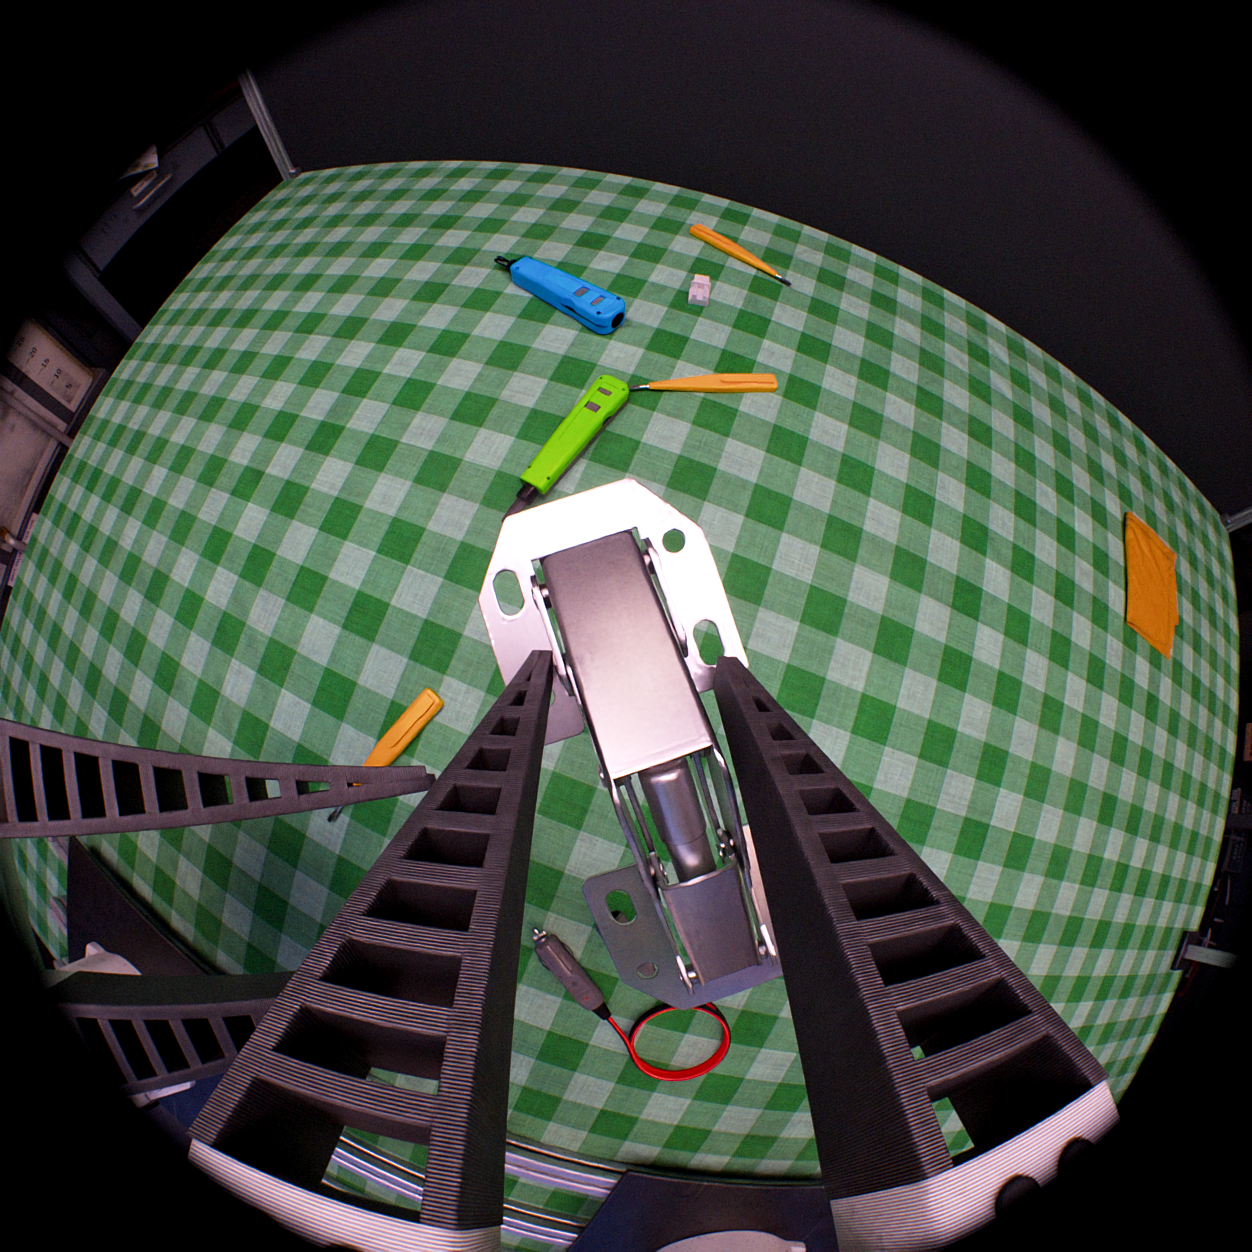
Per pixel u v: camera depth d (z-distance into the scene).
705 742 0.080
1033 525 0.425
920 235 0.438
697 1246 0.224
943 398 0.450
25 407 0.462
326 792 0.068
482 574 0.390
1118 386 0.449
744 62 0.298
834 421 0.433
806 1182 0.278
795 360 0.446
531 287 0.440
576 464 0.412
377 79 0.354
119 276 0.823
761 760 0.071
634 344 0.441
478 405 0.421
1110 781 0.374
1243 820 0.649
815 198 0.455
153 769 0.054
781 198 0.475
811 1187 0.253
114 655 0.358
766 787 0.067
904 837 0.361
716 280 0.466
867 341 0.459
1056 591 0.412
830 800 0.065
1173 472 0.473
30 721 0.331
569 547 0.107
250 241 0.487
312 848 0.340
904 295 0.483
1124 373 0.423
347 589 0.383
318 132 0.443
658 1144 0.296
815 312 0.463
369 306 0.448
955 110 0.253
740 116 0.374
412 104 0.409
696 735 0.081
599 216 0.486
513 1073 0.309
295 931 0.323
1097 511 0.438
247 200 1.091
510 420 0.419
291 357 0.432
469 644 0.379
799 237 0.494
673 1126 0.301
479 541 0.395
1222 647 0.417
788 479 0.417
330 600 0.381
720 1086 0.312
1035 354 0.485
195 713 0.355
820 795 0.064
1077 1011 0.318
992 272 0.429
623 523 0.108
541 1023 0.321
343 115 0.415
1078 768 0.376
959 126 0.270
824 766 0.068
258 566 0.384
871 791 0.368
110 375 0.734
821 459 0.423
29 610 0.359
